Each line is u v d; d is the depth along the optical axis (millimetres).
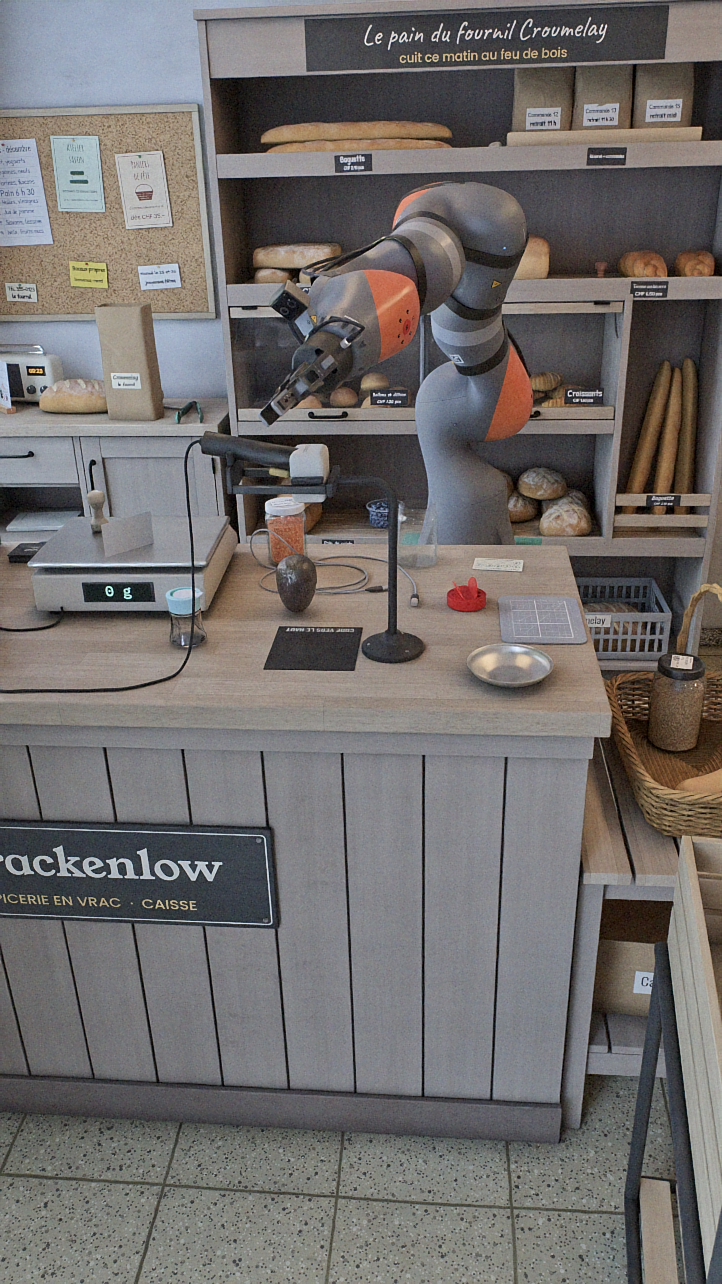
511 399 2016
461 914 1604
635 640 3243
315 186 3004
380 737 1449
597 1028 1778
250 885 1602
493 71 2835
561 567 1833
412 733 1441
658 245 2995
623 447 3267
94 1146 1815
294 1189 1730
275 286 2802
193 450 3028
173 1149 1806
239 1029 1757
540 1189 1719
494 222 1686
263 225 3064
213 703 1406
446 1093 1783
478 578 1795
